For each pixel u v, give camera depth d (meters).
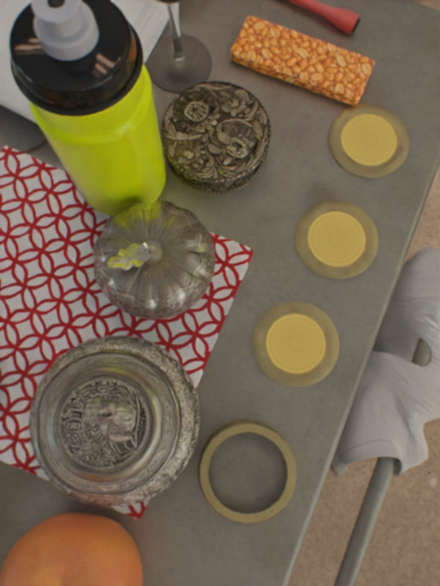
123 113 0.301
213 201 0.449
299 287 0.436
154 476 0.352
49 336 0.425
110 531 0.353
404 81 0.471
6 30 0.432
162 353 0.391
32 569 0.326
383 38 0.479
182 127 0.430
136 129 0.320
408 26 0.482
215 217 0.447
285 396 0.419
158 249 0.377
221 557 0.397
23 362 0.422
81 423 0.346
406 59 0.476
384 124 0.461
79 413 0.348
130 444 0.345
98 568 0.329
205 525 0.401
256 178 0.453
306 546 1.234
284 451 0.395
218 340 0.427
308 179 0.453
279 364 0.422
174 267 0.372
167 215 0.383
